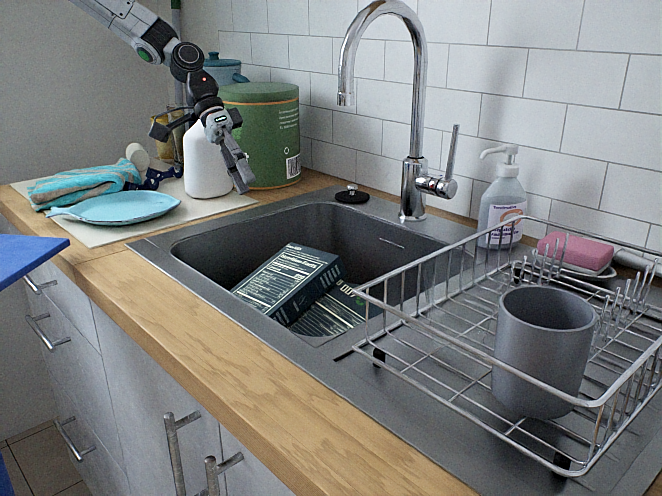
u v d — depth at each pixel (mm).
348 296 844
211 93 829
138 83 1703
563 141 847
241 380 582
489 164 956
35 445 1730
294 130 1170
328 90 1204
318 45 1188
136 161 1286
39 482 1596
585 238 846
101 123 1664
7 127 1499
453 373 594
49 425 1812
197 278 792
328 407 542
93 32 1574
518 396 490
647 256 802
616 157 796
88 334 980
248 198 1118
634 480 454
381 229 1009
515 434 510
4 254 793
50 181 1131
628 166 787
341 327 804
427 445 491
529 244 906
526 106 876
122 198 1087
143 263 846
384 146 1127
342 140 1215
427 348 638
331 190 1164
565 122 837
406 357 622
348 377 581
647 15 718
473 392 565
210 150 1073
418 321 513
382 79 1081
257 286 871
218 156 1088
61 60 1540
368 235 1038
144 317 700
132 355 816
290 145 1169
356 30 780
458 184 1016
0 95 1466
